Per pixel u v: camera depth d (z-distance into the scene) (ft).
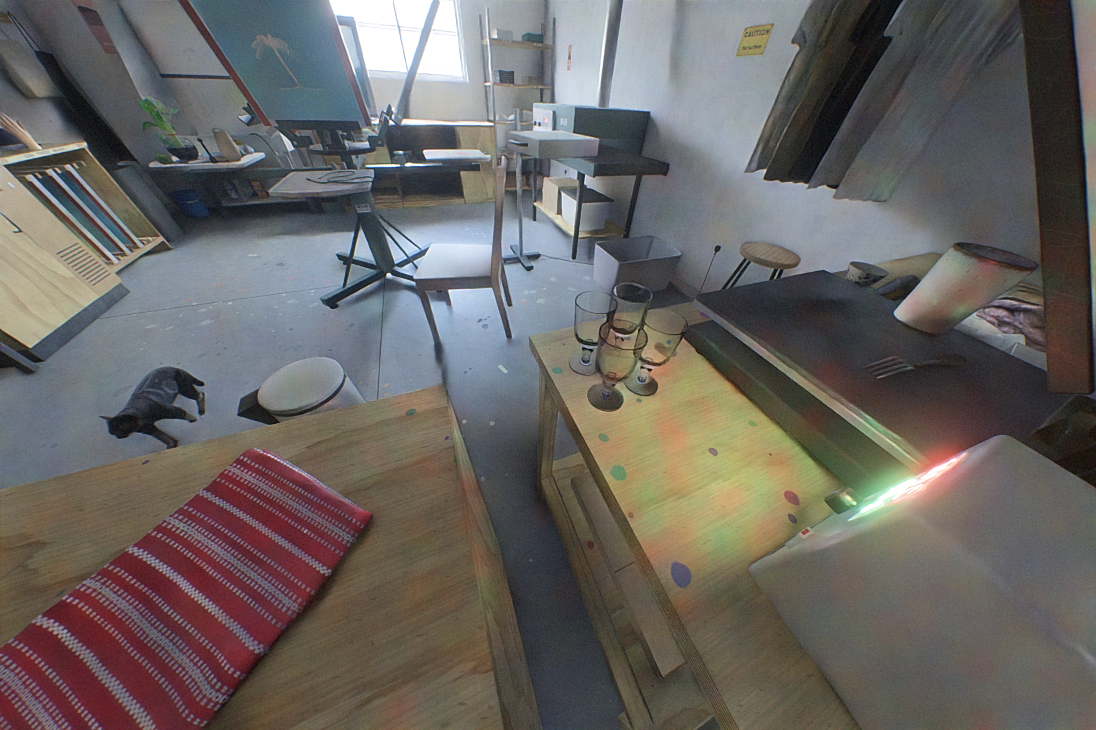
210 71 9.389
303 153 11.550
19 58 6.899
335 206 4.285
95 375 4.892
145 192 8.352
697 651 0.868
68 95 8.053
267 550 0.759
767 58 5.053
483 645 0.673
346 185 4.190
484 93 12.583
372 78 10.999
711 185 6.644
